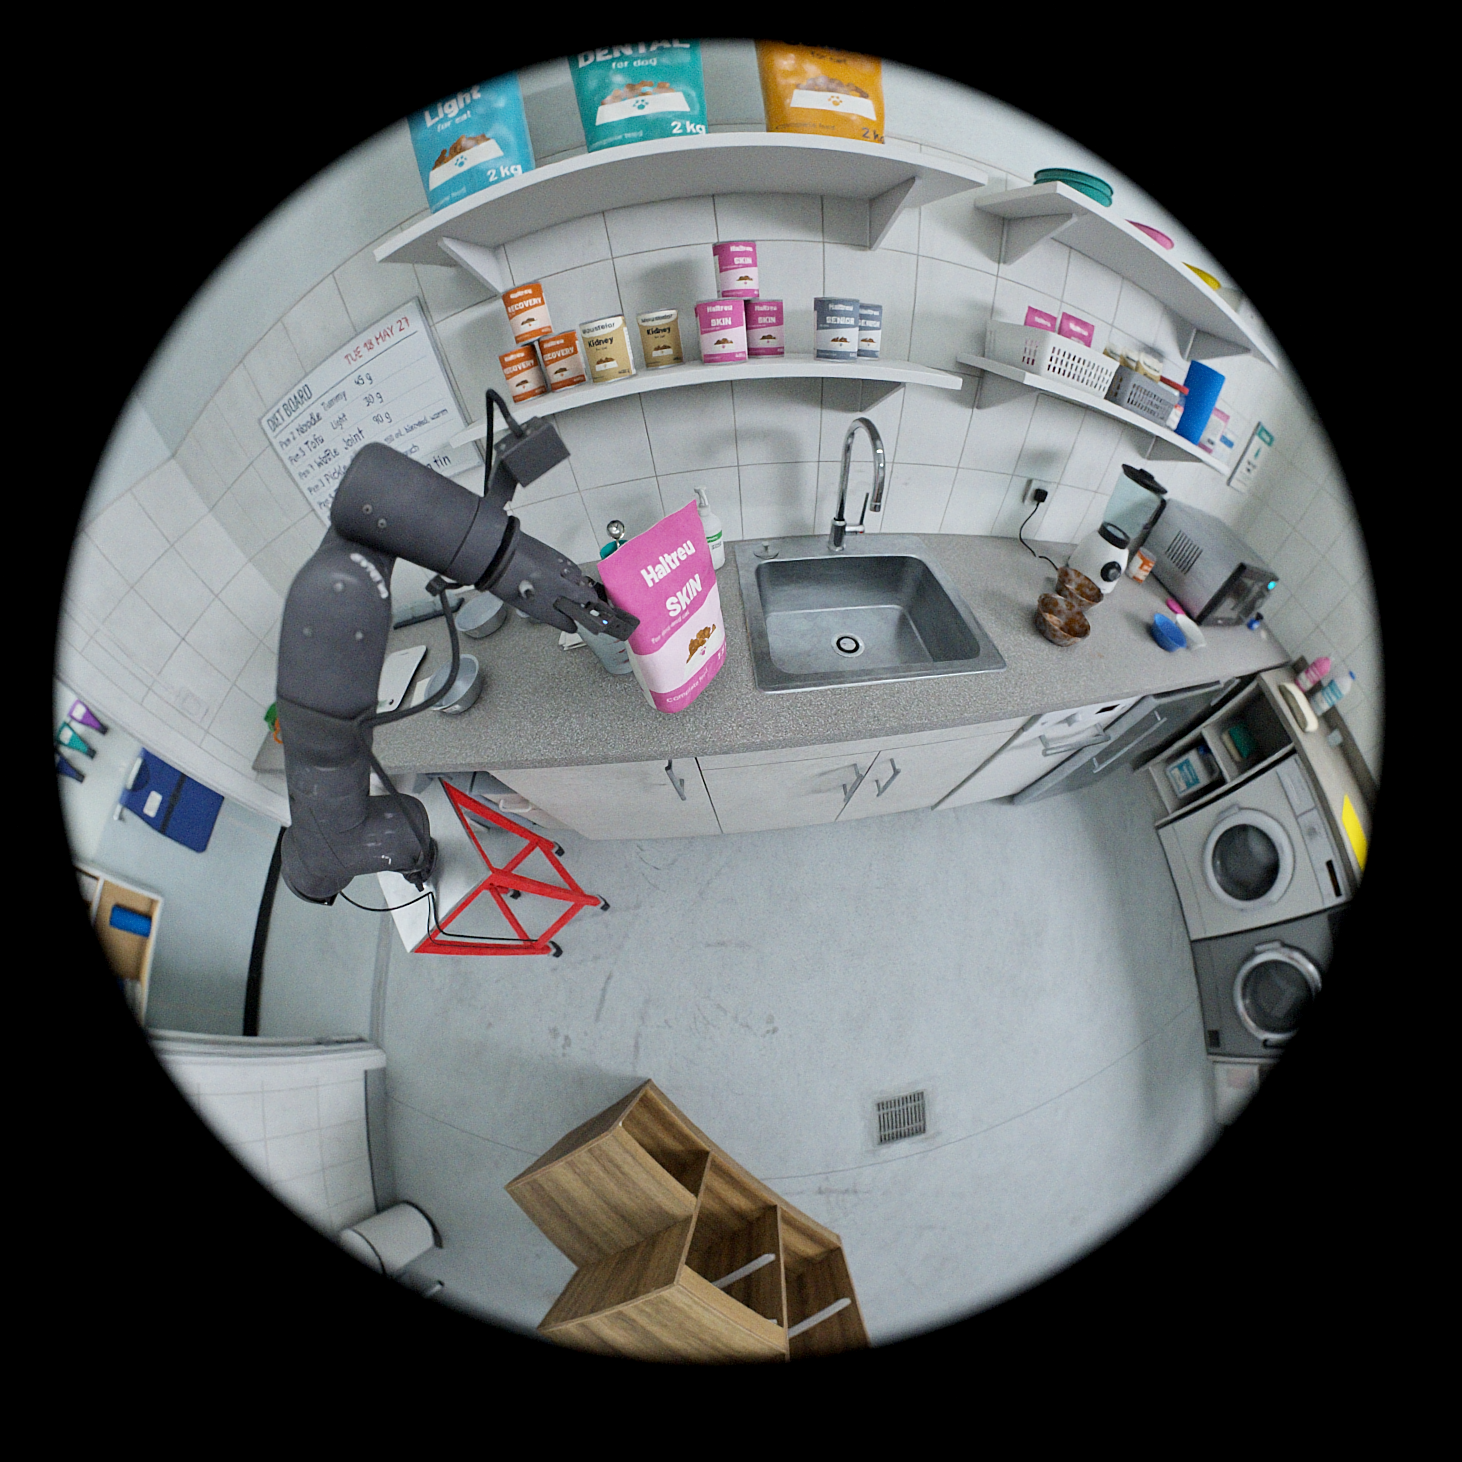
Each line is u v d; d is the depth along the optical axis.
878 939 1.097
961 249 0.314
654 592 0.409
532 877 1.336
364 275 0.243
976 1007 0.881
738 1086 0.850
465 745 0.646
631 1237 0.324
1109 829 1.122
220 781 0.549
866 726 0.590
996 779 1.014
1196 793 0.971
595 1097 0.831
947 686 0.617
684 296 0.456
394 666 0.800
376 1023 0.900
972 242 0.294
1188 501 0.628
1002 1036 0.791
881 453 0.532
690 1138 0.700
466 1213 0.420
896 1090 0.767
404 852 0.284
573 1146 0.529
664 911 1.238
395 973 1.058
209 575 0.502
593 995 1.062
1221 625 0.606
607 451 0.721
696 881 1.296
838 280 0.422
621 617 0.382
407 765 0.631
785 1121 0.757
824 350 0.427
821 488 0.828
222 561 0.545
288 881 0.305
